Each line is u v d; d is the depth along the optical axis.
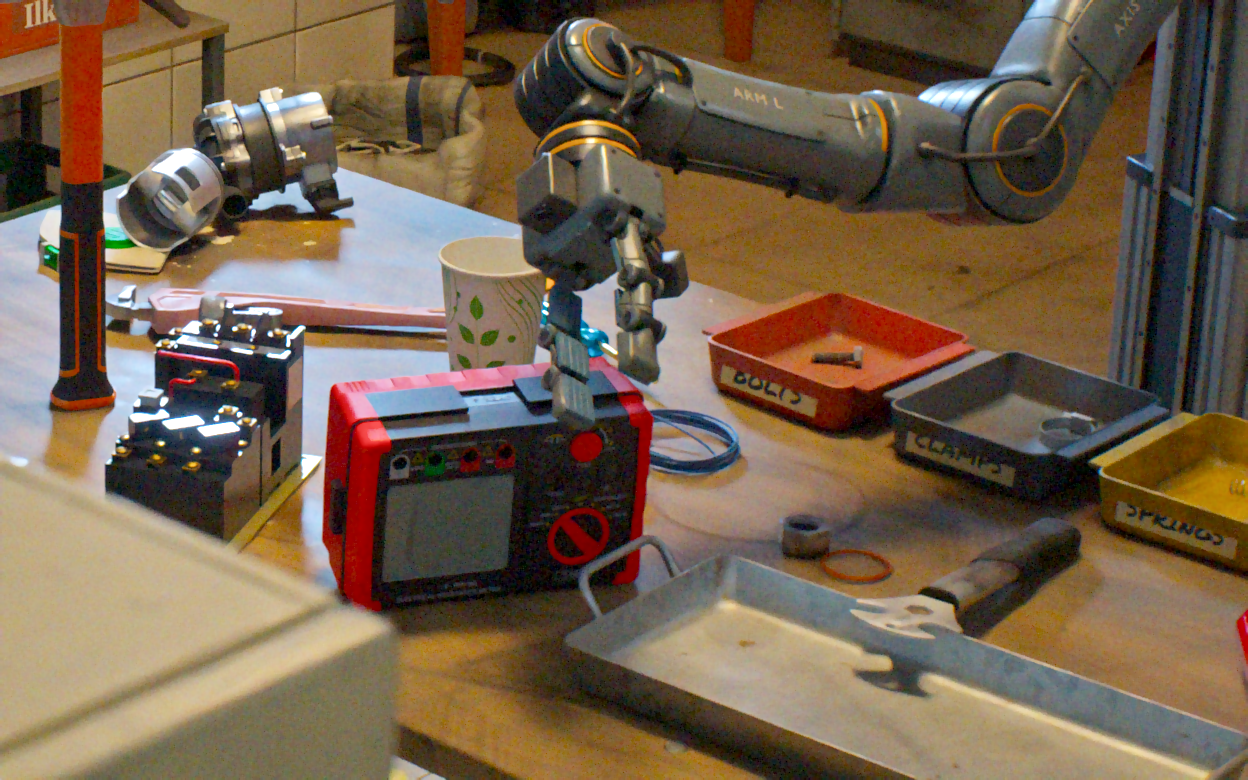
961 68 6.011
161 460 2.308
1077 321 5.046
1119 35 2.348
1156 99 2.835
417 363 2.609
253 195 2.906
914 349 2.597
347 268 2.794
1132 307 2.890
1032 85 2.309
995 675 2.110
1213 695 2.121
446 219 2.900
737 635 2.188
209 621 0.501
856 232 5.389
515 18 6.364
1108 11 2.346
